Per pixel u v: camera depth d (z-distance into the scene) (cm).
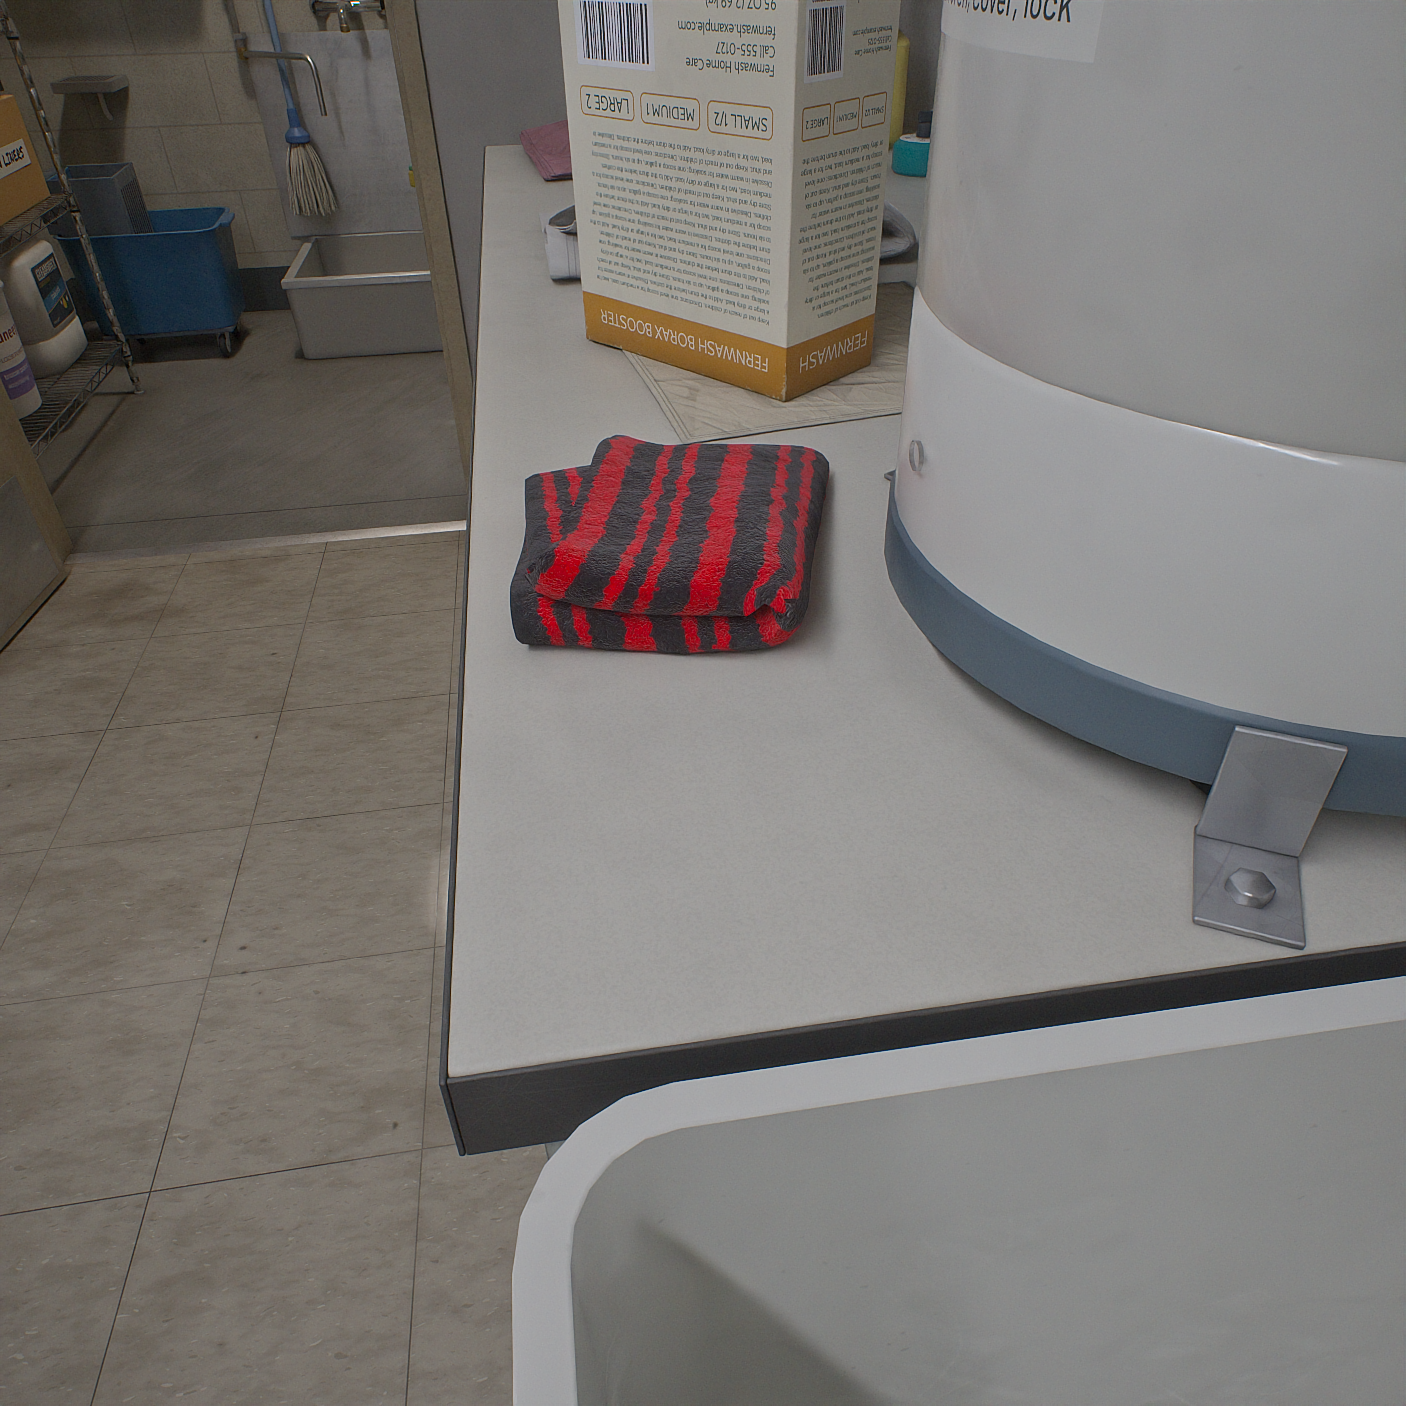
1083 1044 29.9
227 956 147.4
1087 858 35.7
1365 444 27.8
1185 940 32.8
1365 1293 40.5
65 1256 114.9
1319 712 32.4
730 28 59.2
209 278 332.2
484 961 32.7
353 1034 136.6
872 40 60.8
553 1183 27.0
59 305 290.7
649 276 72.2
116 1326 109.1
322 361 344.8
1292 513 29.5
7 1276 113.4
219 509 259.5
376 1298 110.6
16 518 215.7
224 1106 128.8
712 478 52.4
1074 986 31.7
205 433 298.2
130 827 168.9
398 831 166.8
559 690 44.1
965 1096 29.4
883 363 74.3
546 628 45.5
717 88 61.5
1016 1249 34.6
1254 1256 37.5
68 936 151.0
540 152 134.1
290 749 183.9
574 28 67.0
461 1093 29.8
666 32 62.3
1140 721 35.2
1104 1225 34.6
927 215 38.3
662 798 38.6
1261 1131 32.8
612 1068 30.2
